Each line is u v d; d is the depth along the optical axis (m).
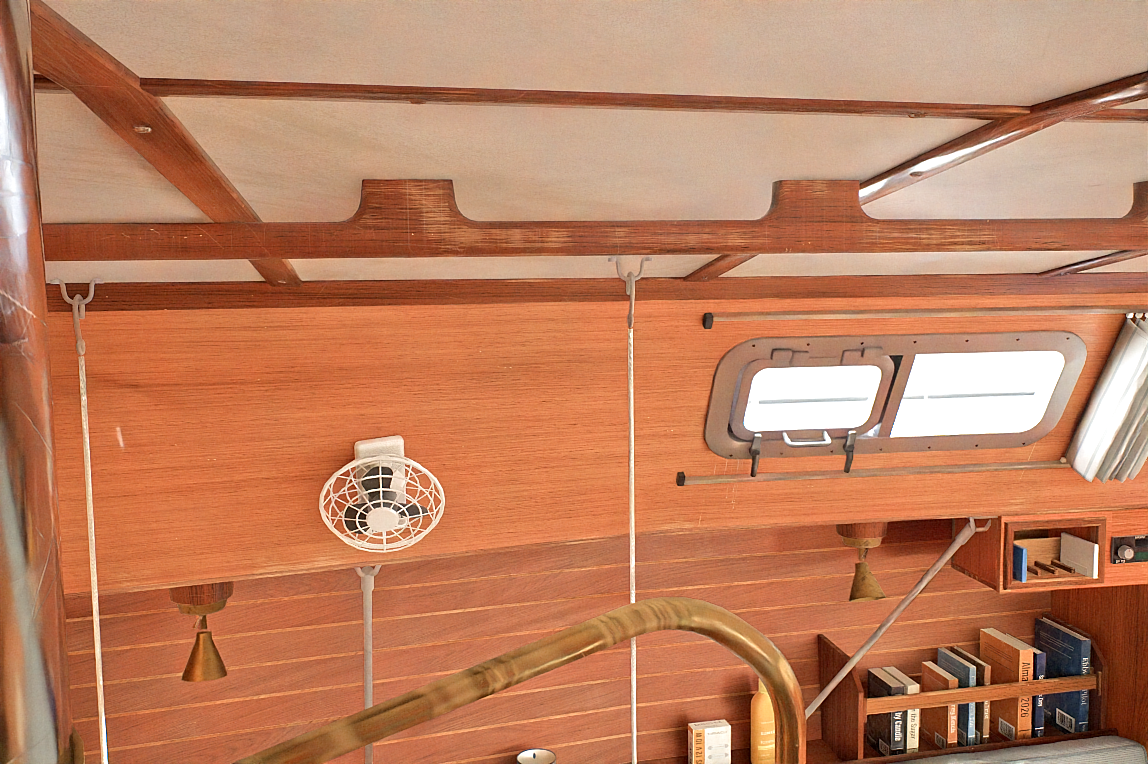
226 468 1.408
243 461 1.410
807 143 0.726
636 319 1.487
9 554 0.152
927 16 0.421
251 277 1.234
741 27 0.435
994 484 1.839
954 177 0.871
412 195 0.793
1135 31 0.451
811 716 2.359
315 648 2.073
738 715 2.320
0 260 0.150
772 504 1.787
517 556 2.212
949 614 2.449
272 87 0.535
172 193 0.807
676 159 0.762
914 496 1.827
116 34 0.433
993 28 0.443
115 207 0.848
